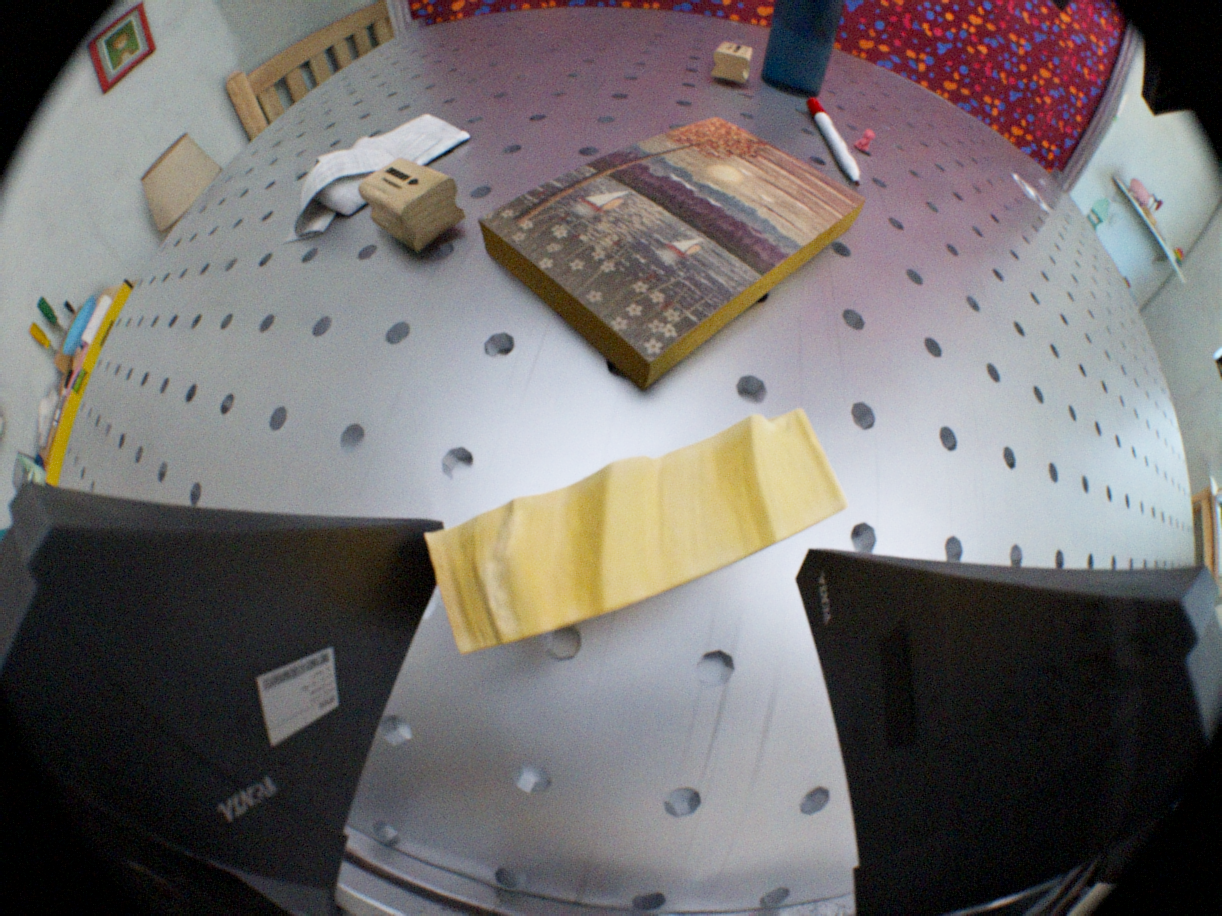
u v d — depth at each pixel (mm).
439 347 169
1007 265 211
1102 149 478
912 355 171
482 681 123
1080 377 176
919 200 227
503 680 123
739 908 84
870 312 179
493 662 125
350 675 53
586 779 110
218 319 184
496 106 258
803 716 117
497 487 147
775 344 170
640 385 159
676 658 126
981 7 168
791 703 119
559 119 244
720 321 159
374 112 279
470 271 184
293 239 204
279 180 245
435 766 109
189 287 201
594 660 126
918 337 175
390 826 104
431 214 171
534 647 127
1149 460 151
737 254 160
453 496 146
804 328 174
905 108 323
